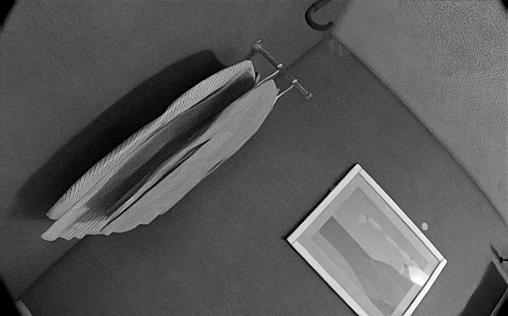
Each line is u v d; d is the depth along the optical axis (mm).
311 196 1283
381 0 1158
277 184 1277
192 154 644
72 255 1074
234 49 831
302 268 1191
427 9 1017
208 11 586
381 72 1469
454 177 1418
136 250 1120
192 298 1100
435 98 1295
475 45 952
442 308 1216
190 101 595
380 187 1342
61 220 532
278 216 1238
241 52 886
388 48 1320
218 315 1095
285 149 1328
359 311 1149
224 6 614
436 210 1351
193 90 582
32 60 347
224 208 1216
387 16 1194
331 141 1372
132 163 613
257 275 1159
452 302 1230
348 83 1478
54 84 417
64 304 1014
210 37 678
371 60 1466
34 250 810
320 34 1418
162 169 565
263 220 1225
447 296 1236
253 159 1294
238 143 995
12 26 277
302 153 1334
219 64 837
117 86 555
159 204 816
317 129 1379
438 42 1081
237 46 830
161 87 693
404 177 1374
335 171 1332
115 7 396
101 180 559
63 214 525
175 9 504
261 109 813
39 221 707
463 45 996
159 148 660
